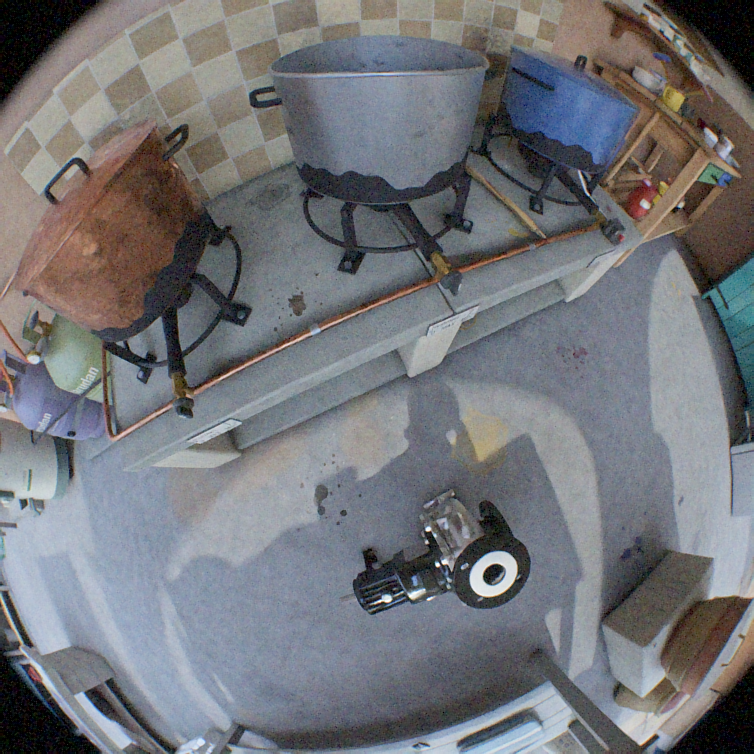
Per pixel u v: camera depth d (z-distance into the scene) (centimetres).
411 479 85.0
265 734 50.8
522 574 45.1
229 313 52.2
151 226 28.1
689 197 91.8
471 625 70.5
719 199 66.1
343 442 88.4
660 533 72.4
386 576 58.9
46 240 15.7
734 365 90.6
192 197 36.0
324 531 81.0
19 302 38.3
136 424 46.2
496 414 89.5
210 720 49.8
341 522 81.8
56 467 71.2
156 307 36.6
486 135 61.1
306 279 55.8
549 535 77.9
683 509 73.6
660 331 96.8
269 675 64.0
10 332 40.4
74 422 66.6
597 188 65.9
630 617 54.4
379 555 78.8
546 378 92.3
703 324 98.2
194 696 54.9
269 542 79.9
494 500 82.3
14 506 63.8
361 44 31.3
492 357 94.7
